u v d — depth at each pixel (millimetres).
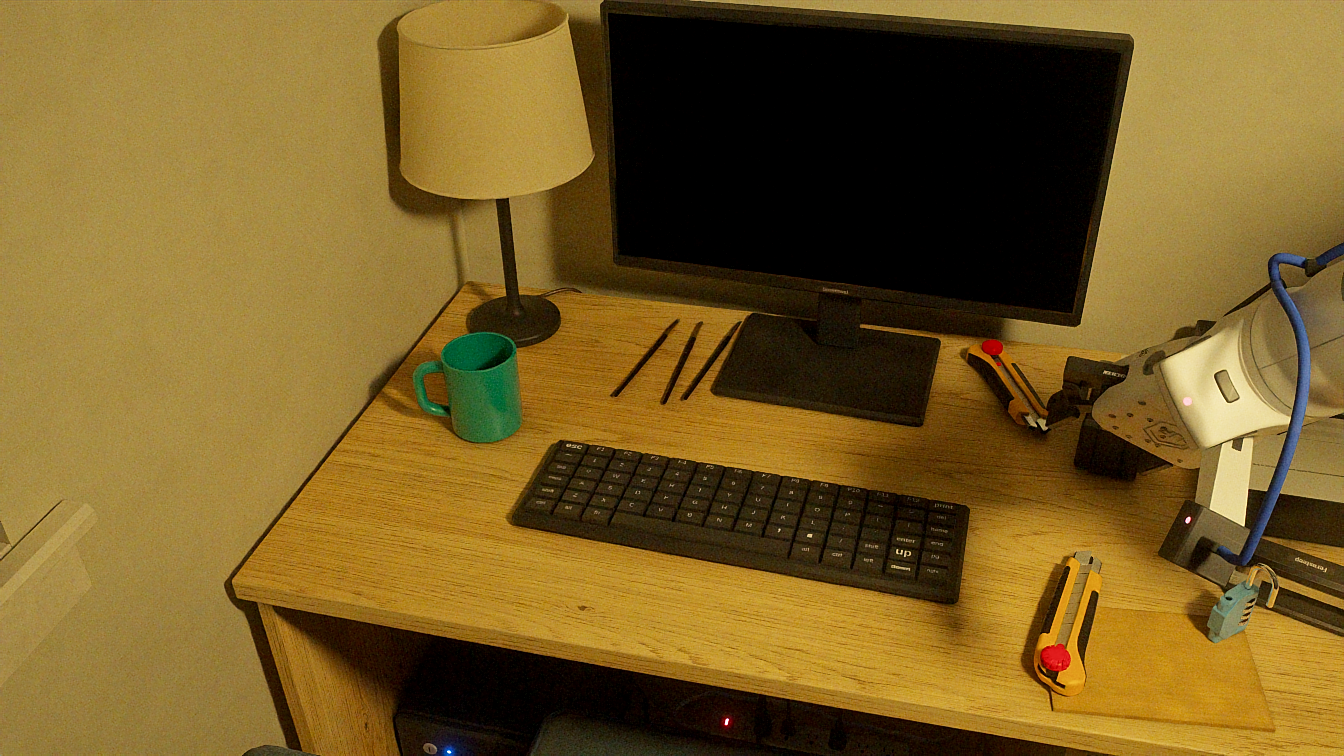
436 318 1563
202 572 1110
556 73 1275
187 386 1054
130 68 929
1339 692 987
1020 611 1076
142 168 958
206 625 1126
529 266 1623
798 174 1284
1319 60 1230
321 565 1146
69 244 888
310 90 1193
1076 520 1178
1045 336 1488
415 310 1497
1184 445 873
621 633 1065
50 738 929
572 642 1058
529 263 1621
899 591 1090
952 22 1164
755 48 1221
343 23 1239
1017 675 1013
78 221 894
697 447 1291
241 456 1152
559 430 1321
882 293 1334
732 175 1308
